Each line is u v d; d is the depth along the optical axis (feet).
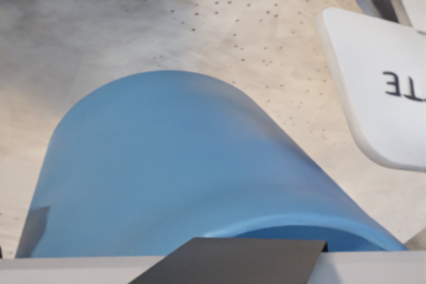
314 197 0.380
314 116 0.954
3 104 0.801
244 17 0.814
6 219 0.920
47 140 0.854
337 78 0.468
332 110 0.956
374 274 0.261
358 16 0.503
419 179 1.109
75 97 0.824
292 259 0.256
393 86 0.485
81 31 0.767
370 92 0.470
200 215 0.371
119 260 0.282
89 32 0.770
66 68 0.793
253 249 0.273
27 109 0.815
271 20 0.827
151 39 0.799
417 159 0.461
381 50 0.498
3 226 0.926
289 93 0.914
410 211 1.160
